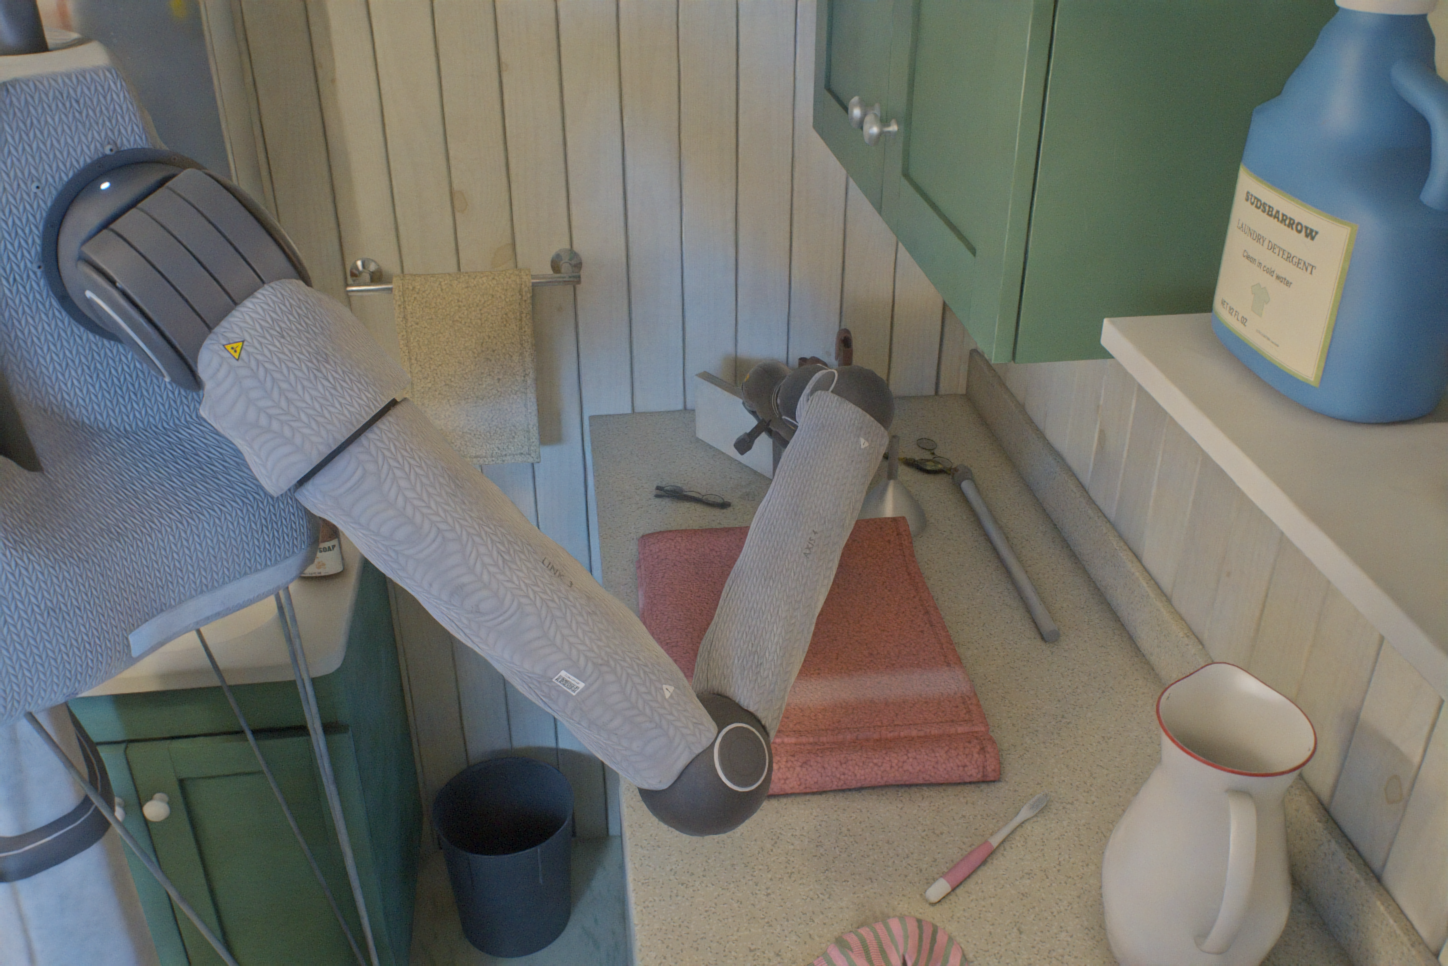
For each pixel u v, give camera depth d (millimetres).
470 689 2260
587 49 1752
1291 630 1195
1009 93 999
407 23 1706
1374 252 777
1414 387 816
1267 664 1241
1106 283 1059
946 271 1196
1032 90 972
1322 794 1160
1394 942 1035
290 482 929
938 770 1276
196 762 1707
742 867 1199
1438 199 762
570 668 997
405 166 1799
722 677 1105
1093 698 1412
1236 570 1289
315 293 937
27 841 1109
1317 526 725
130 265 876
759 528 1201
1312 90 822
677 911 1153
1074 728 1368
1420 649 638
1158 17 955
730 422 1870
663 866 1200
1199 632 1376
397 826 2068
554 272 1893
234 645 1665
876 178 1434
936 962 1096
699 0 1739
